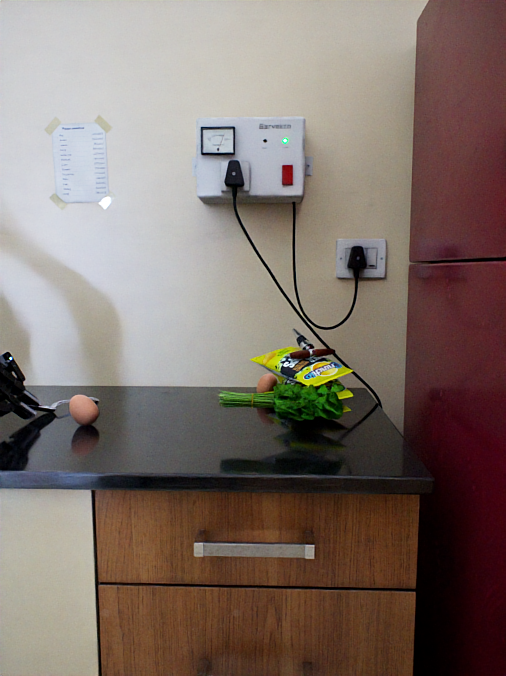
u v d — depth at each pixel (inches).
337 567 29.02
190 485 27.54
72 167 46.42
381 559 28.87
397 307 46.84
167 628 29.82
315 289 46.93
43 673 30.44
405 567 28.87
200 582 29.42
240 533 29.00
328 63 44.66
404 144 45.20
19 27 45.25
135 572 29.50
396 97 44.78
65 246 47.31
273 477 27.35
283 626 29.54
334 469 28.13
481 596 28.22
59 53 45.38
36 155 46.46
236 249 46.77
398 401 47.83
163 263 47.16
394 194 45.71
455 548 32.29
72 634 30.08
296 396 33.33
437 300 36.04
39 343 48.44
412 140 45.14
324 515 28.69
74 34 45.15
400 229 46.04
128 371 48.44
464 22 31.08
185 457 29.94
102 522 29.22
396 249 46.25
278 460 29.46
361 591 29.15
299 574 29.15
